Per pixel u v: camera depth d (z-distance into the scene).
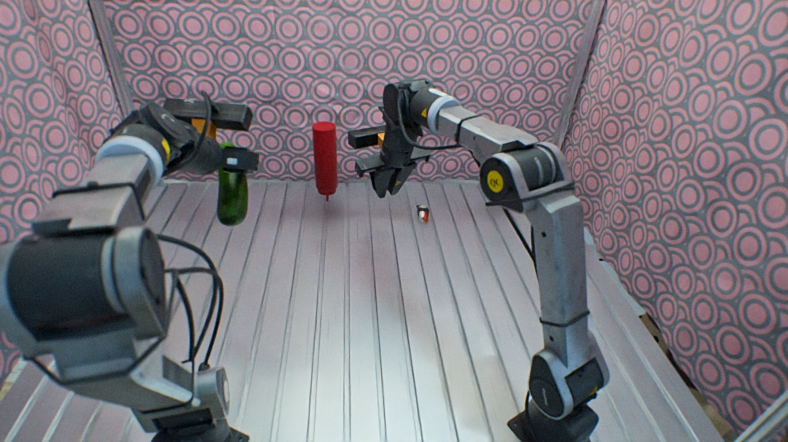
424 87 0.667
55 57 0.783
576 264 0.508
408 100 0.661
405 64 1.024
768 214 0.587
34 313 0.267
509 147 0.525
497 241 1.014
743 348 0.625
